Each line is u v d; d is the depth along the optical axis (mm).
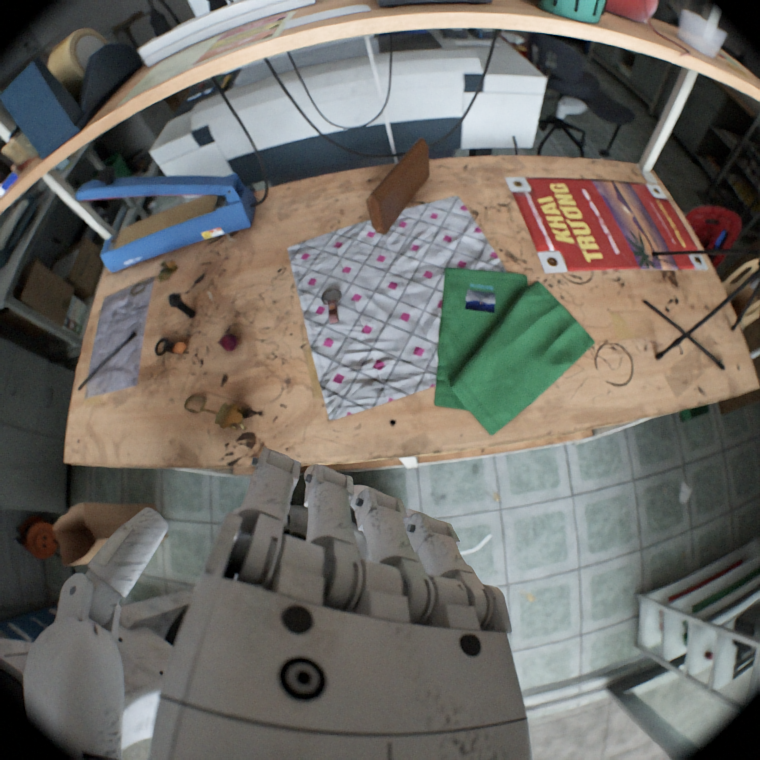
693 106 1365
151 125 1892
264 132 697
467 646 58
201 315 575
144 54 268
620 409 426
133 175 2068
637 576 967
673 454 1104
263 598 51
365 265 560
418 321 512
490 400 451
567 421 434
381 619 58
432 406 467
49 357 1543
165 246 630
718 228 654
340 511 95
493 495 1181
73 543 937
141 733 173
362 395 484
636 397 427
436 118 705
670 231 517
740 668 373
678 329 446
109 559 63
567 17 190
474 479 1212
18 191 263
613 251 515
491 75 579
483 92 628
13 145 261
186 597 446
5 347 1037
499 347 467
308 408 489
